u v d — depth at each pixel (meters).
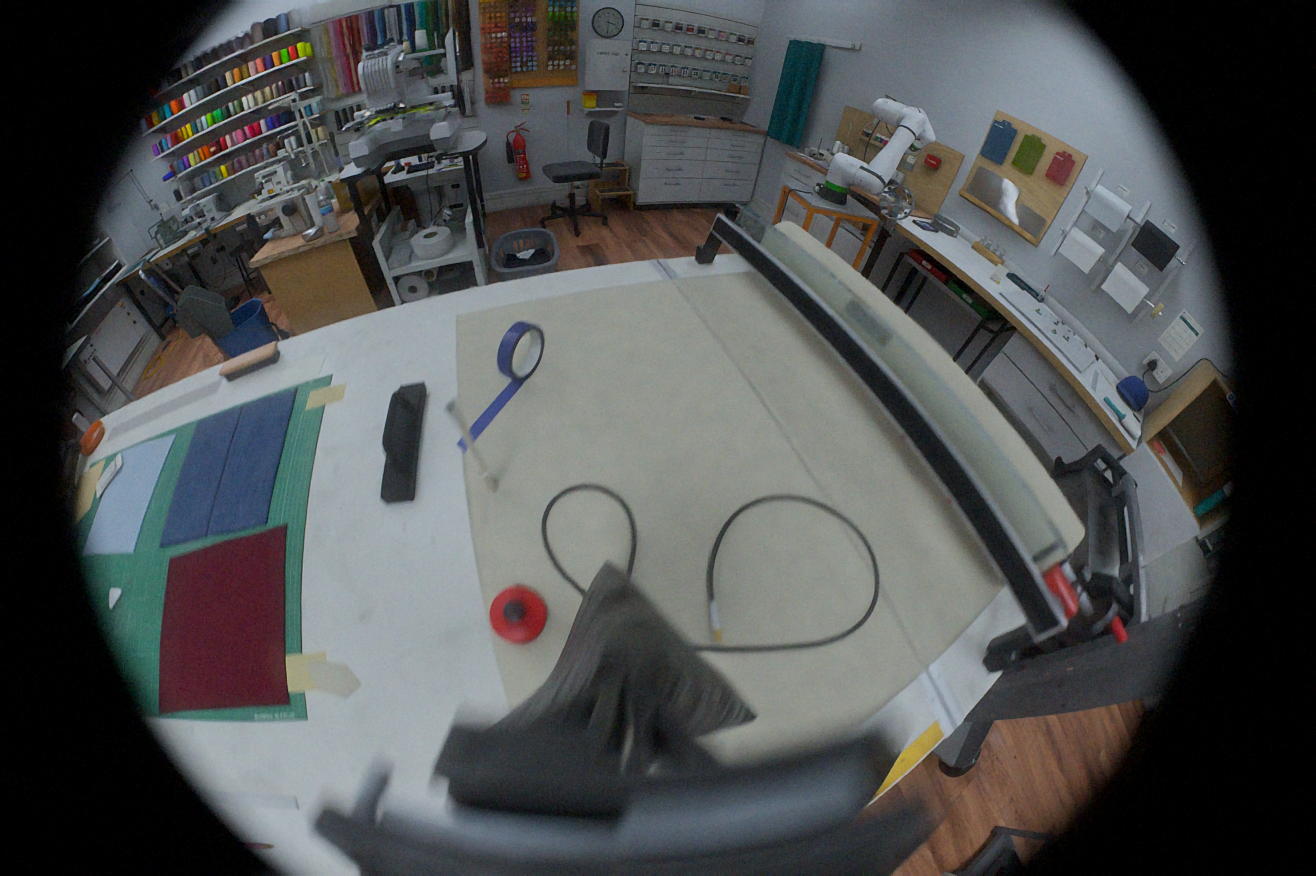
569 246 2.781
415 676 0.326
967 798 0.713
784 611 0.417
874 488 0.540
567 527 0.467
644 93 2.795
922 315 2.220
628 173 3.258
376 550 0.411
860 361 0.543
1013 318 1.154
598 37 2.267
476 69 2.153
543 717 0.070
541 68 2.331
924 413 0.457
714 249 0.875
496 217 3.117
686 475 0.532
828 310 0.590
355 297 1.771
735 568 0.451
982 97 1.238
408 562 0.410
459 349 0.655
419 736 0.284
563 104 2.662
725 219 0.794
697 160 3.070
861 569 0.455
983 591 0.428
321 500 0.438
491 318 0.717
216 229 1.606
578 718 0.078
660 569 0.444
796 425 0.609
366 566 0.395
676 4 2.158
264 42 1.071
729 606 0.419
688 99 2.941
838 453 0.579
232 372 0.542
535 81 2.403
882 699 0.342
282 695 0.262
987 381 1.439
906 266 2.157
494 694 0.331
